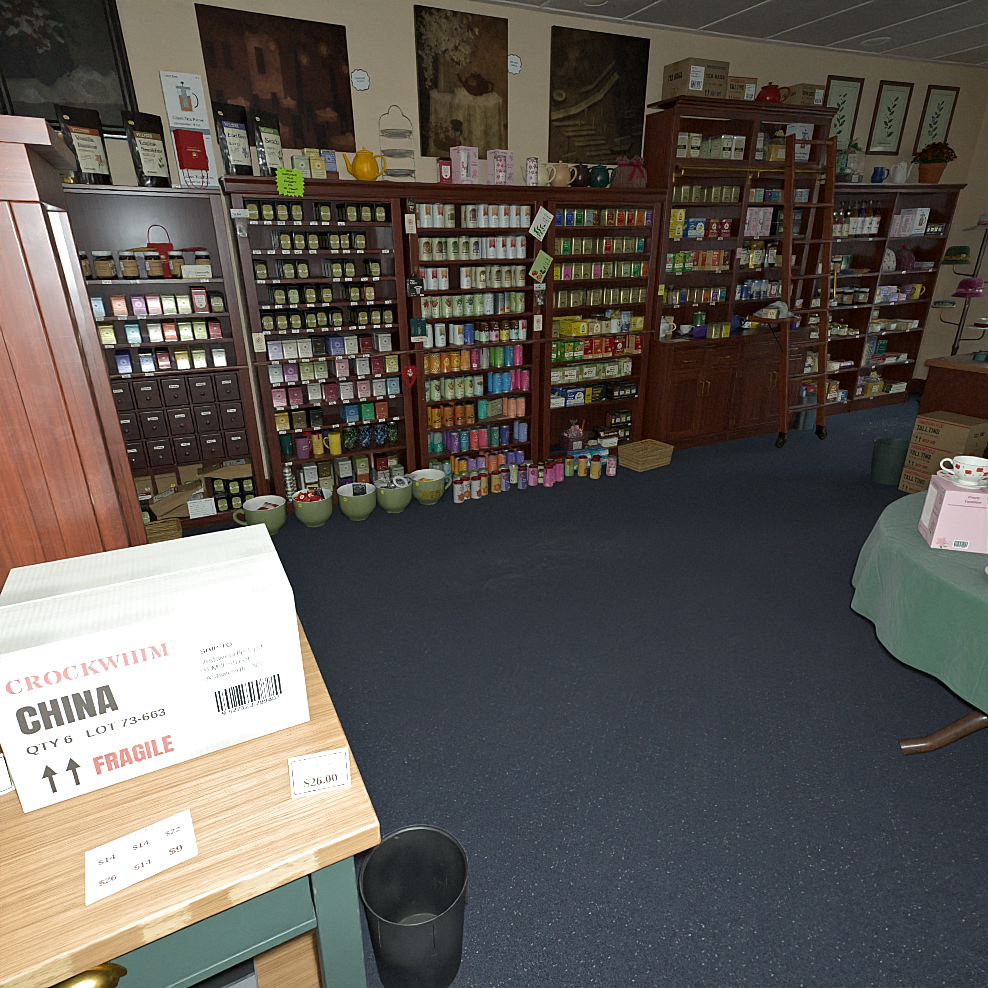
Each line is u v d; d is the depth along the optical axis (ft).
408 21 12.256
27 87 10.210
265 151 11.163
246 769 2.947
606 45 13.942
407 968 4.626
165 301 11.213
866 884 5.653
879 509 13.170
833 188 16.096
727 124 15.866
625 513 13.063
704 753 7.011
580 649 8.759
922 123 18.830
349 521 12.794
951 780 6.709
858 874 5.736
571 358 15.142
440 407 14.111
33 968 2.198
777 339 16.202
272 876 2.510
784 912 5.415
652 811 6.316
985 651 5.114
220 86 11.208
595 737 7.230
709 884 5.630
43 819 2.729
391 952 4.591
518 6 12.926
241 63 11.237
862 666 8.419
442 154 13.154
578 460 15.060
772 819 6.242
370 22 11.991
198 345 12.118
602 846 5.963
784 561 11.101
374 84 12.330
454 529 12.402
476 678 8.199
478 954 5.102
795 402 18.148
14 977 2.178
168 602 2.850
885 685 8.073
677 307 15.978
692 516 12.901
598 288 15.162
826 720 7.492
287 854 2.546
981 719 6.574
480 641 8.947
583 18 13.671
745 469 15.473
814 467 15.562
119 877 2.468
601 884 5.624
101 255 10.608
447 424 14.292
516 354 14.506
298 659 3.086
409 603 9.894
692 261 15.785
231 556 3.254
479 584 10.419
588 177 13.901
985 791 6.589
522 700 7.806
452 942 4.723
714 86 14.465
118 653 2.705
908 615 5.666
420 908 5.368
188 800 2.795
